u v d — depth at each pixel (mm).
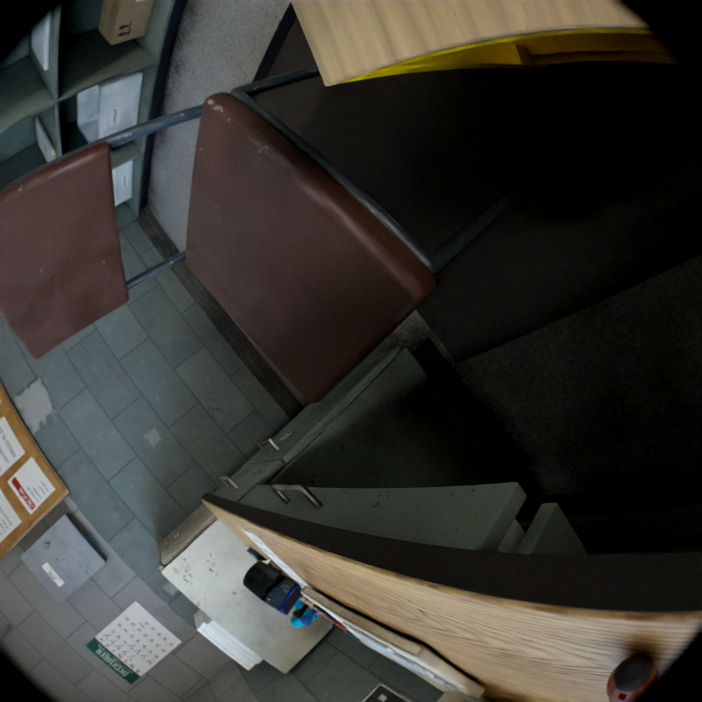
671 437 762
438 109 733
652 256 599
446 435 1119
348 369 635
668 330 651
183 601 1566
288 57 860
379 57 203
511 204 602
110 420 1669
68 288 545
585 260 720
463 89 665
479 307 1001
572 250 730
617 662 121
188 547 1242
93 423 1626
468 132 726
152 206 1958
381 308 491
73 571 1308
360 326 540
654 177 507
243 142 463
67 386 1606
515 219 784
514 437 1193
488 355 1080
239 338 2068
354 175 1003
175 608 1536
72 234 462
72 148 1339
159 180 1734
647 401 777
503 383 1100
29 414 1476
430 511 305
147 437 1732
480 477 1135
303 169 452
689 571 89
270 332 725
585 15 110
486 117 677
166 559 1207
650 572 106
